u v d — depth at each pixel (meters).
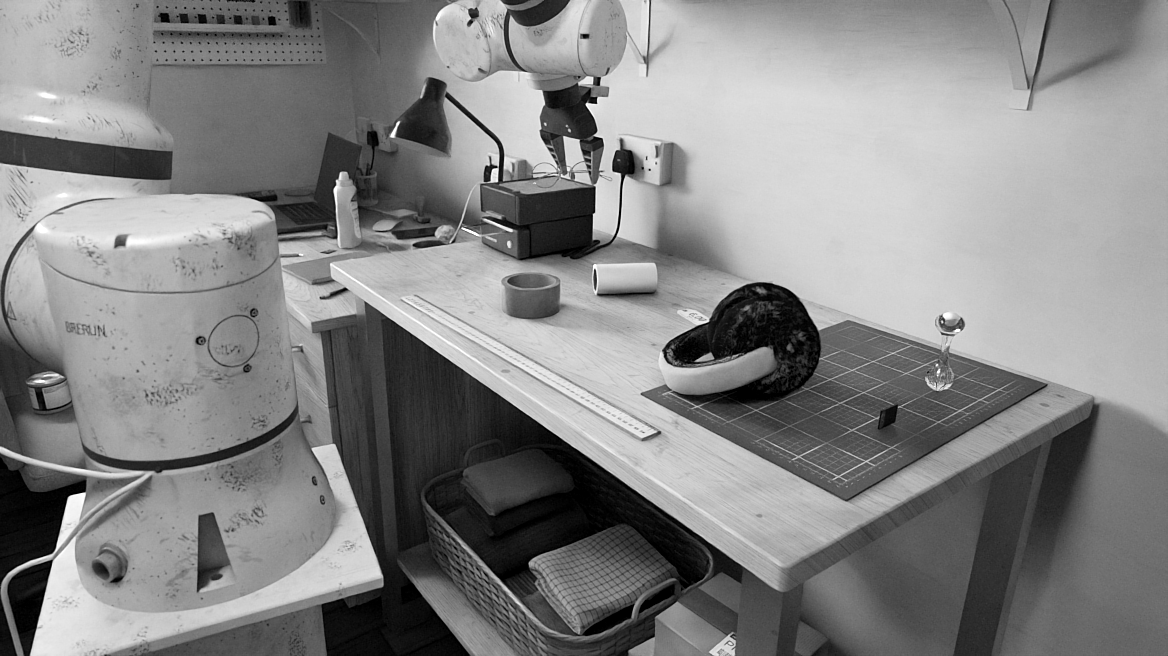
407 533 1.857
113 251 0.527
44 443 1.644
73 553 0.667
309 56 2.737
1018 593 1.185
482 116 2.169
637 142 1.621
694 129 1.532
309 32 2.715
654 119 1.617
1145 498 1.022
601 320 1.250
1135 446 1.019
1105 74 0.965
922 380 1.051
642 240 1.723
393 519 1.693
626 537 1.544
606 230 1.820
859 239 1.283
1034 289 1.079
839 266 1.324
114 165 0.670
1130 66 0.944
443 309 1.284
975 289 1.145
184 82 2.556
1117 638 1.085
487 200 1.601
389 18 2.513
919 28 1.137
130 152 0.679
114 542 0.598
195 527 0.600
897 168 1.205
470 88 2.191
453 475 1.768
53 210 0.640
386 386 1.709
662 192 1.641
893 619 1.380
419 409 1.776
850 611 1.454
